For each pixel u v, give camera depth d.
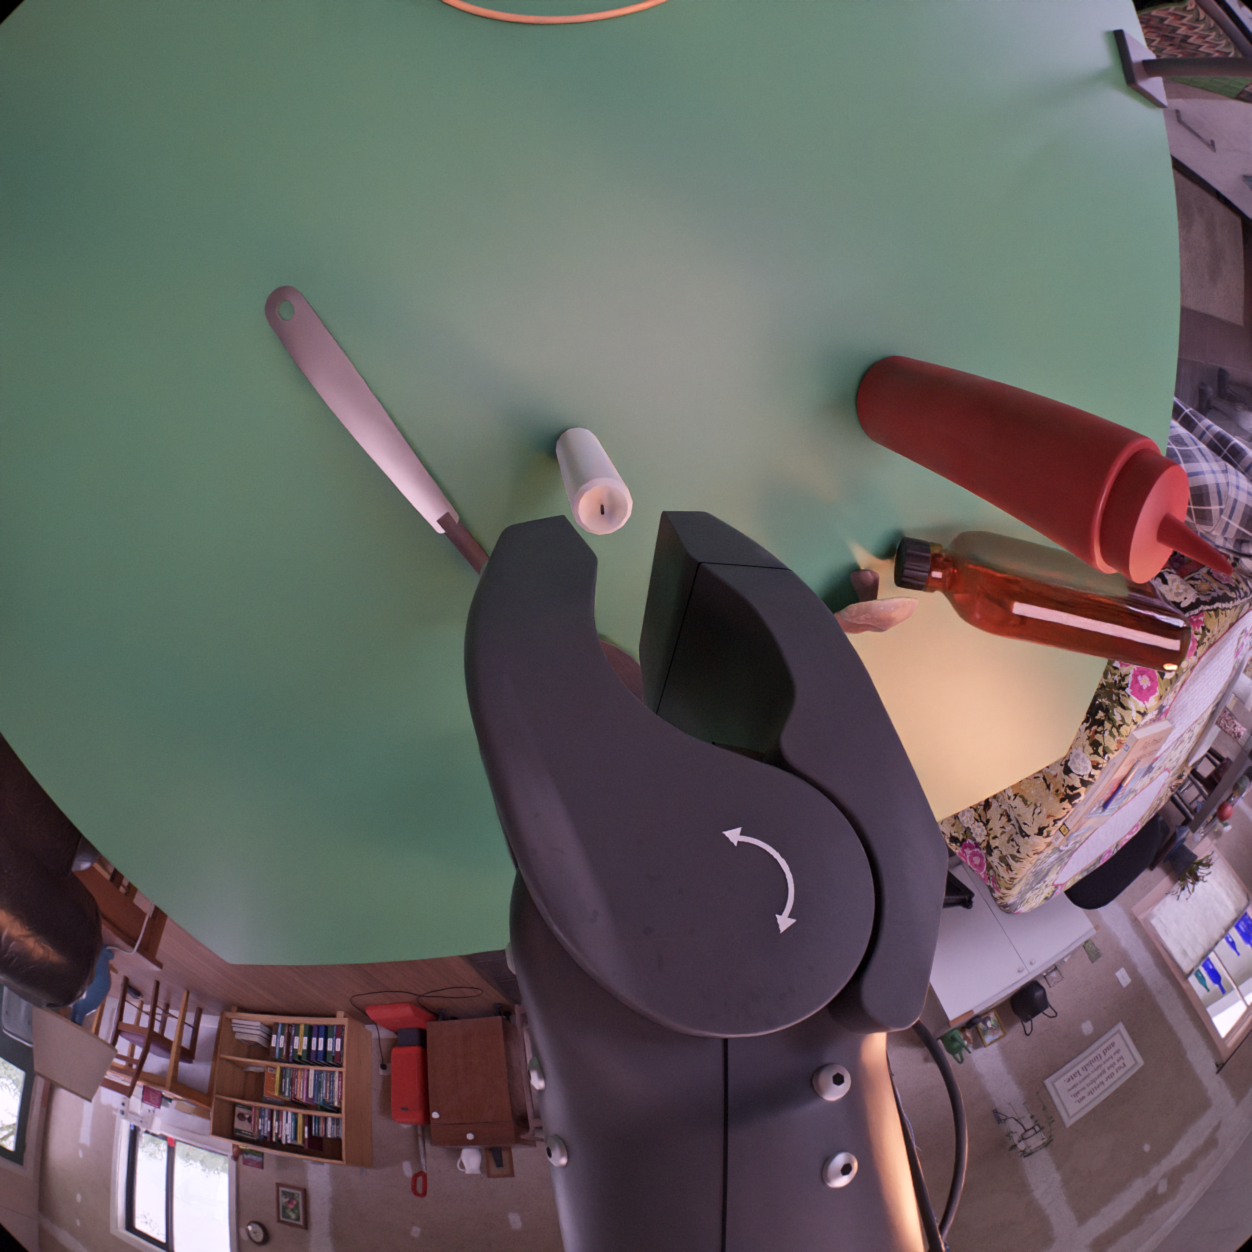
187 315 0.173
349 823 0.361
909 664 0.383
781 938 0.063
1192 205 0.753
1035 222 0.214
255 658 0.276
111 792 0.304
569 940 0.062
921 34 0.144
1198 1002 1.304
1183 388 1.166
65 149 0.086
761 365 0.249
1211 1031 1.109
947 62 0.154
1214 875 1.853
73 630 0.232
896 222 0.213
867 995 0.058
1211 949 1.481
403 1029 2.232
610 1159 0.052
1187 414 0.578
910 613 0.299
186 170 0.131
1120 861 1.104
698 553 0.123
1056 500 0.151
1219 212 0.746
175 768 0.305
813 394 0.261
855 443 0.280
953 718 0.435
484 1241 1.310
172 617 0.249
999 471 0.177
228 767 0.313
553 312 0.219
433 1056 1.997
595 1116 0.057
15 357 0.137
